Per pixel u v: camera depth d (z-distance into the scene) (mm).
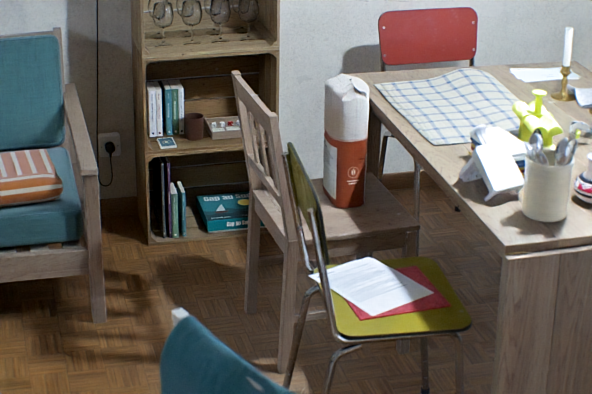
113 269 4375
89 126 4629
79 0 4426
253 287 4062
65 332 3961
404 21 4463
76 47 4494
